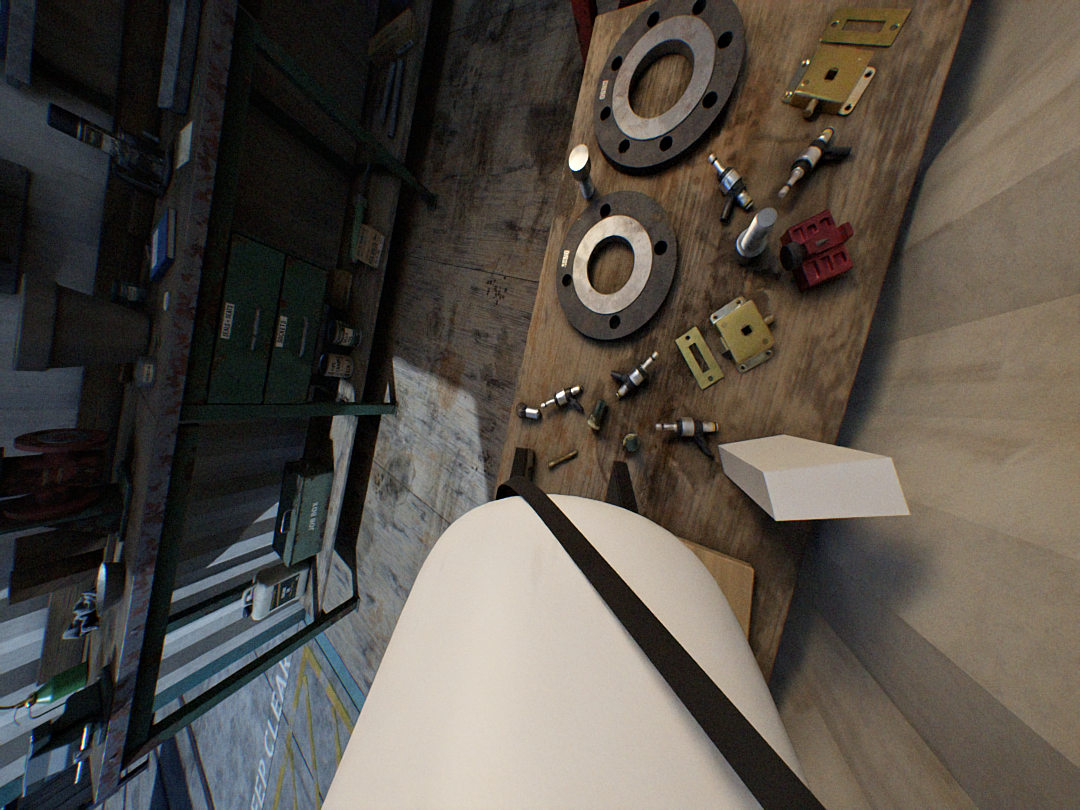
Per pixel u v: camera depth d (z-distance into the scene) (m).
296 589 1.607
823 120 0.306
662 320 0.371
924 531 0.199
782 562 0.303
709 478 0.337
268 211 1.425
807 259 0.289
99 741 0.937
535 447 0.451
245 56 0.906
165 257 0.873
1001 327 0.214
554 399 0.418
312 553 1.567
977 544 0.169
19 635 1.100
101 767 0.955
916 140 0.274
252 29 0.905
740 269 0.333
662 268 0.360
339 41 1.547
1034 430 0.180
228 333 1.001
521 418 0.467
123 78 1.014
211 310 0.958
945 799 0.184
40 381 1.019
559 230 0.451
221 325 0.982
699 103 0.350
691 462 0.347
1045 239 0.189
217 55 0.835
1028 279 0.200
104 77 1.015
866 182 0.288
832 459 0.190
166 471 0.924
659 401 0.367
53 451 0.854
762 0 0.338
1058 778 0.129
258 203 1.388
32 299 0.797
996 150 0.217
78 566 1.024
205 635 1.612
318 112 1.514
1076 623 0.130
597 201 0.406
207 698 1.204
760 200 0.328
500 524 0.050
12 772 1.161
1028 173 0.192
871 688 0.244
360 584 1.786
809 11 0.317
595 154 0.428
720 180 0.335
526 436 0.460
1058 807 0.131
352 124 1.193
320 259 1.690
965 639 0.165
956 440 0.216
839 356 0.290
